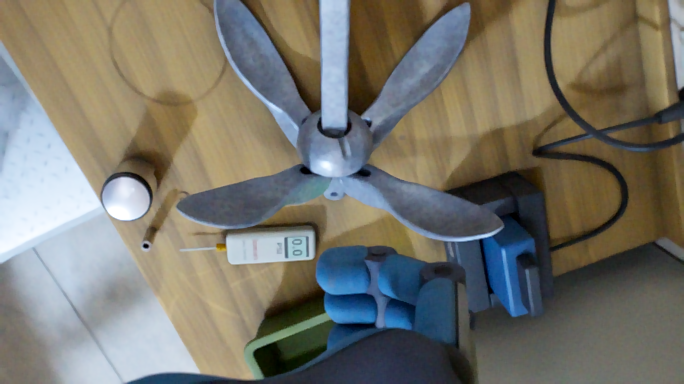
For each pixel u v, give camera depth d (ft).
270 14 1.582
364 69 1.668
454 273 0.526
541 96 1.761
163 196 1.747
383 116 1.608
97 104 1.623
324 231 1.854
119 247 4.975
